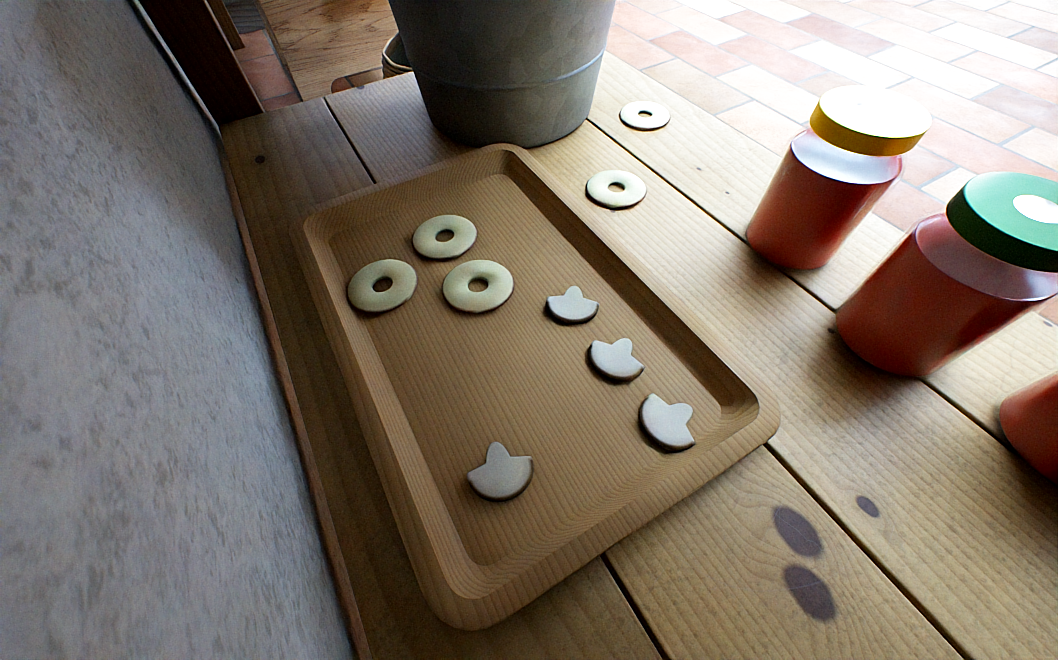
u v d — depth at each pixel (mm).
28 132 180
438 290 380
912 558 252
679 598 244
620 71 611
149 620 125
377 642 237
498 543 261
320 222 421
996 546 254
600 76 604
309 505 284
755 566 252
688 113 541
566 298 362
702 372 320
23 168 166
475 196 454
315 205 424
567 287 377
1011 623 233
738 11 1469
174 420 184
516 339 347
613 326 351
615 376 318
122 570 124
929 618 238
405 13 411
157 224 262
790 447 292
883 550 255
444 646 235
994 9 1406
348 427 311
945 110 1070
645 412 301
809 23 1391
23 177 164
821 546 257
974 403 306
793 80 1183
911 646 228
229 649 150
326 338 357
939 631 236
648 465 285
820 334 344
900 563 251
